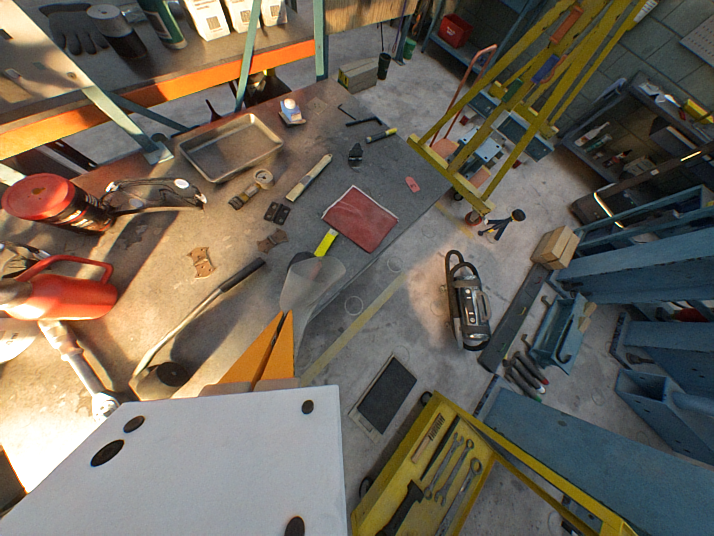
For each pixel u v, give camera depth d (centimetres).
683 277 110.7
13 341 29.3
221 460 6.5
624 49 174.7
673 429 122.7
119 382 32.1
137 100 43.2
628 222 165.5
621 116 200.4
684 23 147.0
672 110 155.2
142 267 38.5
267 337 15.3
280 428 7.6
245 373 11.8
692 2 139.5
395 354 122.2
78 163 68.7
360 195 52.7
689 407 112.0
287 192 50.0
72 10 44.6
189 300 38.1
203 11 45.5
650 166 194.9
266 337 15.3
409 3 184.4
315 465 6.5
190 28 50.2
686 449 124.2
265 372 11.9
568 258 152.2
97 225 37.5
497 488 107.4
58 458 27.8
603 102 200.7
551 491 111.4
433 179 60.7
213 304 38.6
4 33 38.8
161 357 34.3
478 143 120.0
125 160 45.2
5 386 29.3
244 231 44.6
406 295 136.6
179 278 39.0
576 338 126.6
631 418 135.5
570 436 81.1
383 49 235.8
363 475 99.4
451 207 171.4
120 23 38.4
